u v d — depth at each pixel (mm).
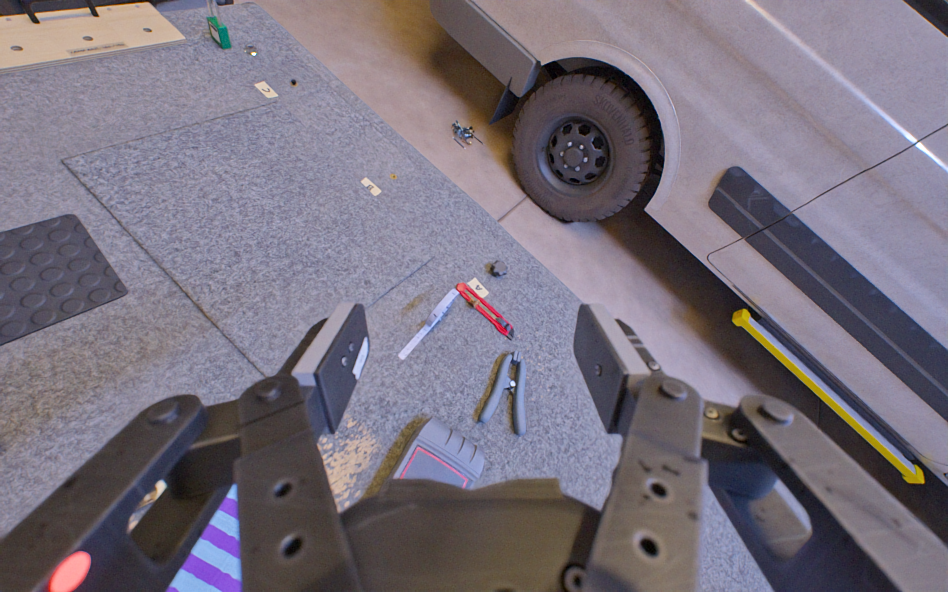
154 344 478
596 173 1822
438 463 508
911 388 1459
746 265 1589
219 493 76
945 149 1045
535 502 55
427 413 570
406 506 55
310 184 676
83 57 621
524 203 2097
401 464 490
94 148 564
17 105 550
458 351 639
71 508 53
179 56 704
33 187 508
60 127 559
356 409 534
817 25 1056
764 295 1629
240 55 764
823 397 1700
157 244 530
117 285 490
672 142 1455
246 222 596
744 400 74
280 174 662
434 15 1843
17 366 419
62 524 51
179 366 477
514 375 659
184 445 67
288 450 57
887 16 975
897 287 1294
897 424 1616
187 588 386
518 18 1547
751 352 2261
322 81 820
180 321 501
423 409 570
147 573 59
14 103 550
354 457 504
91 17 659
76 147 554
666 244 2457
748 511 72
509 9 1547
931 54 968
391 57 2258
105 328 466
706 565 630
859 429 1685
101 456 61
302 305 568
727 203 1461
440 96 2264
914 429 1573
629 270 2178
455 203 802
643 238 2387
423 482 59
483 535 51
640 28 1313
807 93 1143
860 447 2235
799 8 1058
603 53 1415
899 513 53
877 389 1565
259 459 55
